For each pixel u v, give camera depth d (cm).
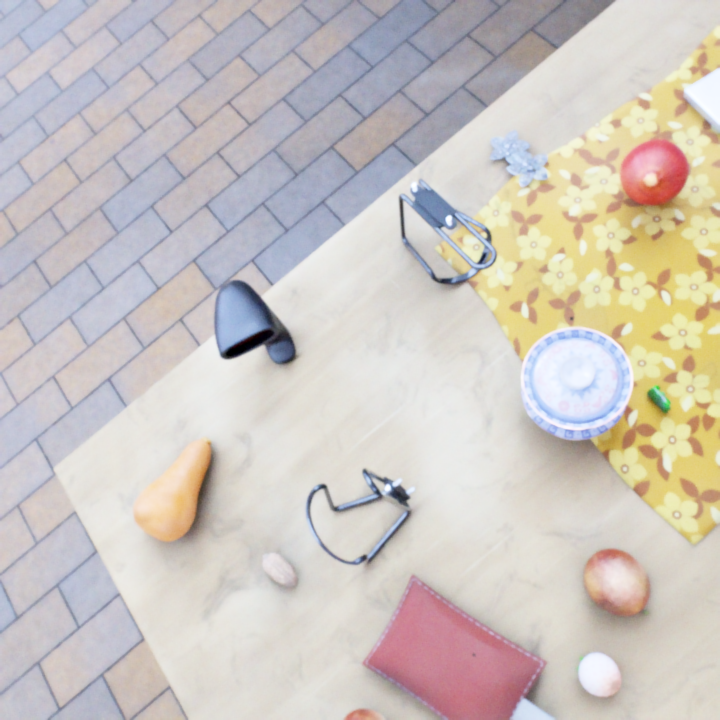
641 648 64.4
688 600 64.8
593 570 63.2
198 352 86.7
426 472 74.7
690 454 68.9
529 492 71.5
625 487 69.4
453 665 64.0
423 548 72.2
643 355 73.3
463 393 76.7
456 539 71.7
